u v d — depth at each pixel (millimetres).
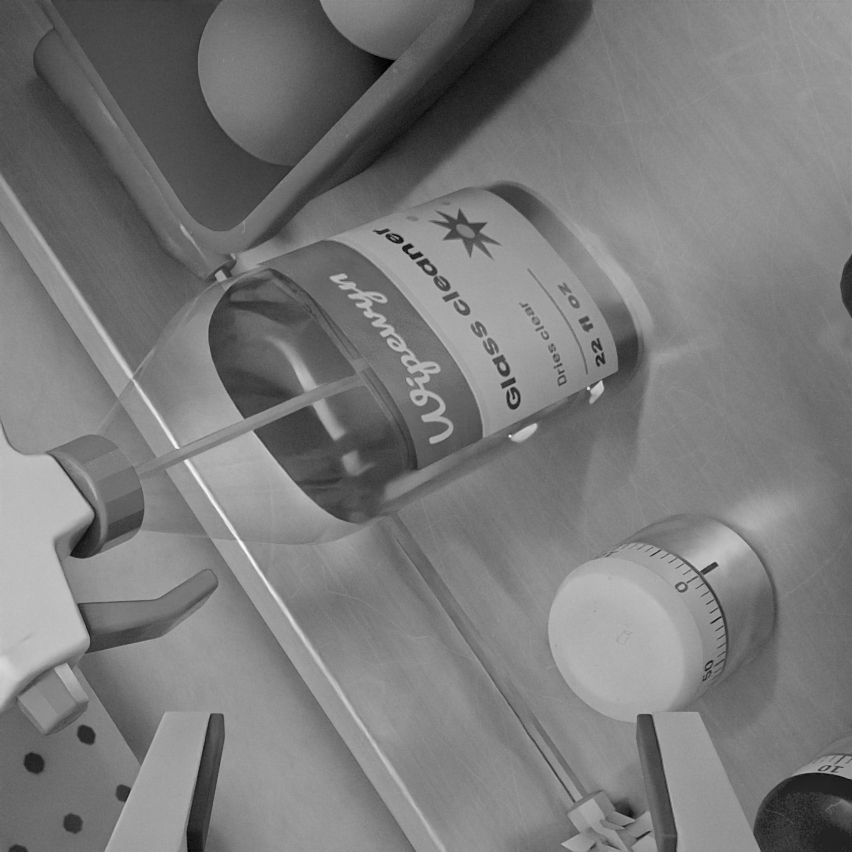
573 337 676
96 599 777
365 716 783
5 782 699
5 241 826
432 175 743
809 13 612
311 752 797
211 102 718
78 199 818
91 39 743
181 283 827
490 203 694
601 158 688
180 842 245
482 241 677
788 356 667
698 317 686
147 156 738
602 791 783
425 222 675
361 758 788
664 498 727
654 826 250
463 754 800
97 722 727
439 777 789
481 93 712
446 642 819
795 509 689
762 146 643
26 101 826
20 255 827
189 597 576
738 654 700
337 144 672
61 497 568
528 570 788
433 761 791
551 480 762
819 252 644
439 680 809
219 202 743
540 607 791
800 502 687
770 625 710
